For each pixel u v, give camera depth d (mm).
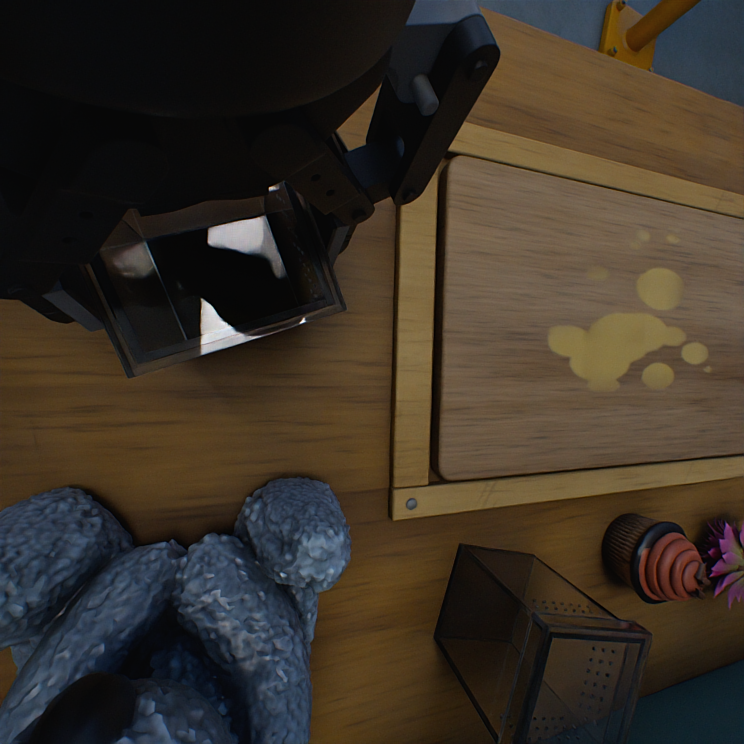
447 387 253
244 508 209
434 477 270
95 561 177
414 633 271
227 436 224
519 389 272
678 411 328
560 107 291
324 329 239
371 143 127
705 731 320
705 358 336
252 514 199
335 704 254
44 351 193
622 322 301
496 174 257
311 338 237
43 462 195
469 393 258
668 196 320
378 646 262
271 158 77
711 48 1559
